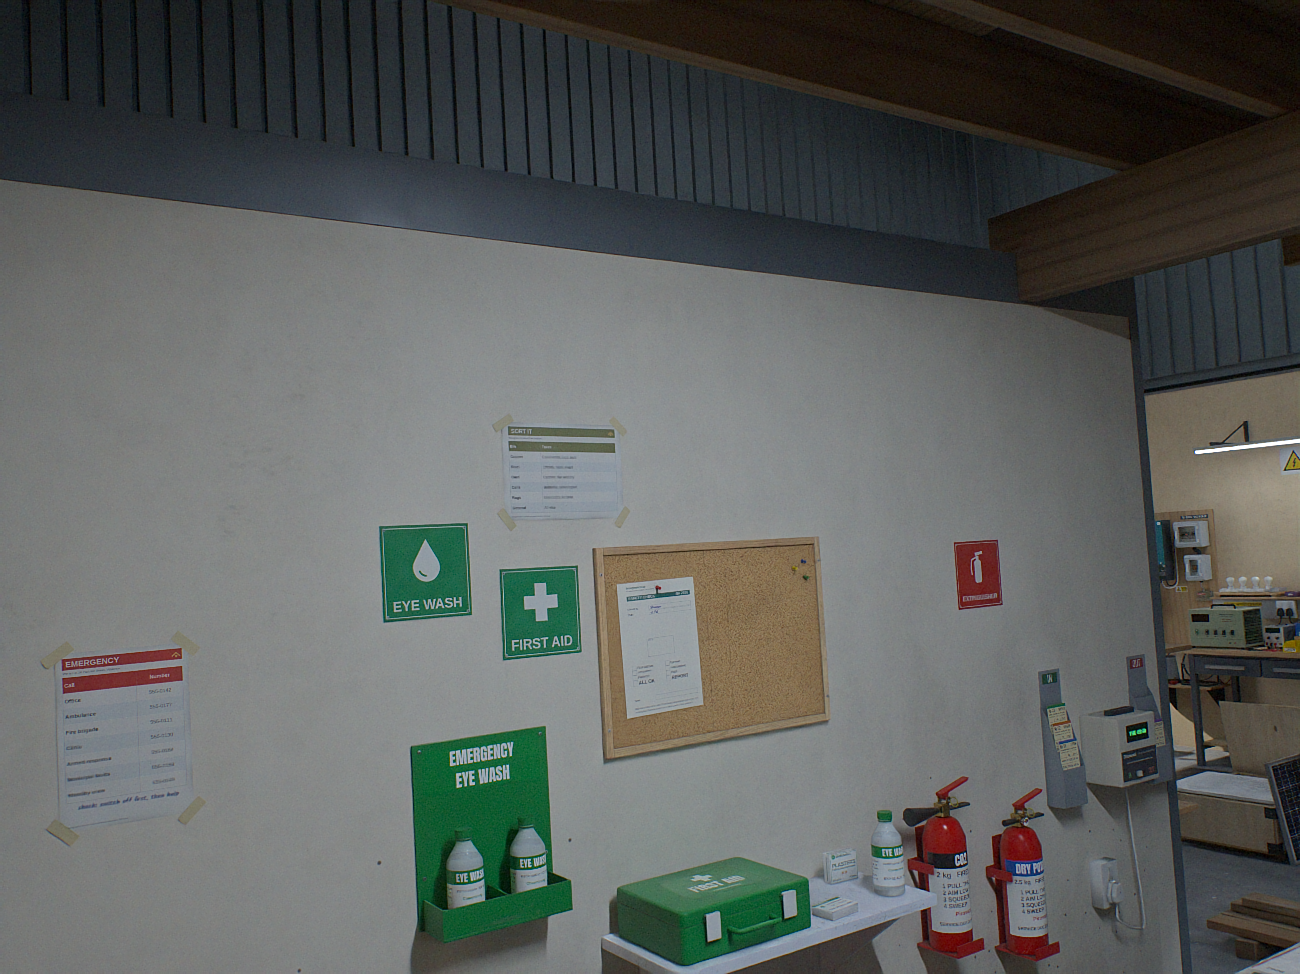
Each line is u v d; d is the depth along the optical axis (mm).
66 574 1886
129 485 1952
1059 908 3253
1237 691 8905
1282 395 8672
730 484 2698
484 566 2318
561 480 2435
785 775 2721
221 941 1976
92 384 1932
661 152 8933
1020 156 10665
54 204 1921
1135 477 3638
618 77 8756
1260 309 8833
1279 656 8026
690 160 9128
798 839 2728
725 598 2647
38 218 1906
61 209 1927
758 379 2774
